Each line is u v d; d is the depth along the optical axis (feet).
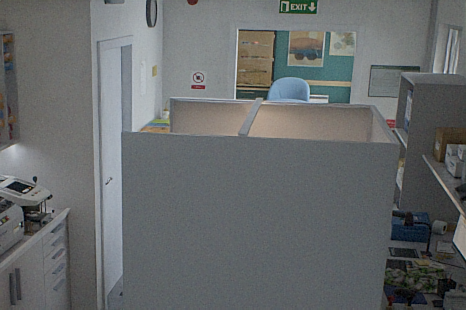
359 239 10.165
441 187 16.220
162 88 23.563
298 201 10.093
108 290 19.496
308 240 10.265
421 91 15.592
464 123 15.691
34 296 15.204
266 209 10.191
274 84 43.958
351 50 44.806
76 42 15.652
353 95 22.772
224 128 13.809
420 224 15.248
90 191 16.755
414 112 15.758
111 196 19.065
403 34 22.007
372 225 10.073
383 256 10.203
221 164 10.057
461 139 14.939
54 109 16.219
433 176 16.163
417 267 13.536
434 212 16.430
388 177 9.821
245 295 10.673
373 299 10.438
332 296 10.503
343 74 45.360
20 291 14.179
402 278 12.907
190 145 10.023
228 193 10.184
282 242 10.325
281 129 13.677
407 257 14.376
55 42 15.714
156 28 22.025
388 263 13.865
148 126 21.096
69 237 17.219
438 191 16.259
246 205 10.209
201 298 10.781
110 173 18.790
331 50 44.963
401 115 18.303
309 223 10.180
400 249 14.804
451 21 19.292
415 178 16.232
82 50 15.692
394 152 9.698
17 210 14.406
